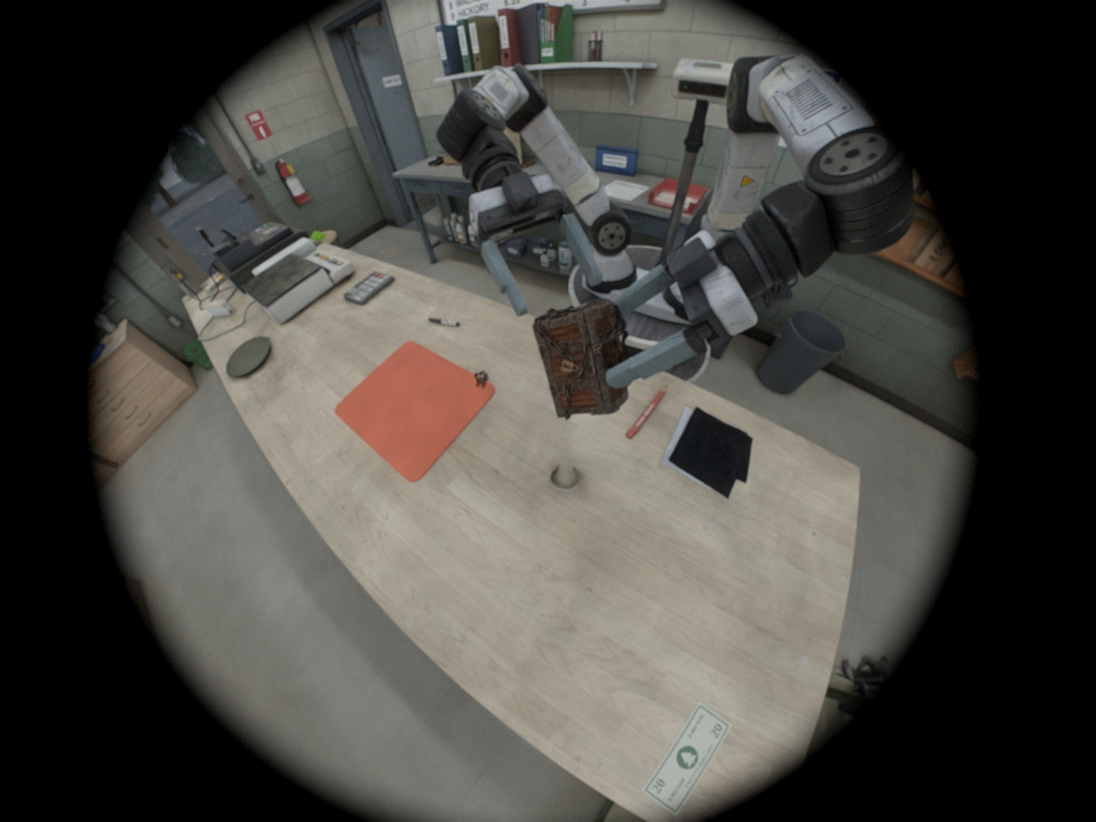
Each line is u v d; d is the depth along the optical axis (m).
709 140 1.252
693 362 1.010
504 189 0.300
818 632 0.364
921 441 1.372
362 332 0.861
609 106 1.383
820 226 0.171
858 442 1.432
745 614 0.401
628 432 0.599
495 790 0.786
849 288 1.315
